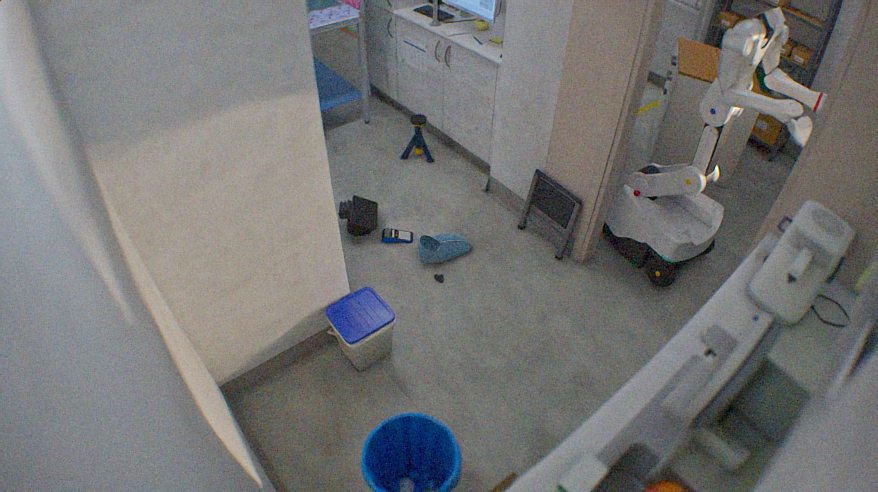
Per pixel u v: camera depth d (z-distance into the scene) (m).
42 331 0.309
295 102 1.507
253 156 1.522
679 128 3.280
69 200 0.643
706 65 3.141
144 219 1.381
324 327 2.286
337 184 3.270
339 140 3.645
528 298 2.630
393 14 3.327
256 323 1.973
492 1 2.585
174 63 1.178
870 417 0.316
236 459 1.143
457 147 3.578
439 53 3.126
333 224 1.938
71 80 1.010
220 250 1.647
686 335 1.403
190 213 1.483
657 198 2.798
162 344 0.984
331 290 2.164
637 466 1.224
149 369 0.687
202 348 1.847
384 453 1.680
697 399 1.038
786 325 1.426
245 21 1.241
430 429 1.654
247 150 1.495
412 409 2.159
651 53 1.948
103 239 0.835
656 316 2.556
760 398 0.974
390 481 1.851
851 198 1.421
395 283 2.679
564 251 2.797
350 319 2.138
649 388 1.277
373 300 2.216
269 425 2.066
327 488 1.882
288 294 2.000
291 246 1.859
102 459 0.301
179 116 1.277
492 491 1.202
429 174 3.370
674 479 1.120
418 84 3.485
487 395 2.219
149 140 1.255
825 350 1.350
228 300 1.801
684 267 2.820
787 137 3.735
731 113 2.077
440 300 2.605
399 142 3.640
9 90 0.463
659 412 1.222
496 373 2.302
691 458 1.124
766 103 1.850
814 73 3.274
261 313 1.959
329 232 1.949
